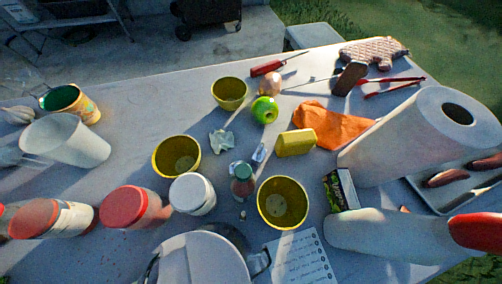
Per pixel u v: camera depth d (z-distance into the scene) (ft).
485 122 0.743
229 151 1.436
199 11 5.660
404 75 2.063
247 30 6.791
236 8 5.941
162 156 1.236
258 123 1.492
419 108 0.769
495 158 1.417
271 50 6.203
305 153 1.463
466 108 0.782
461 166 1.471
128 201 0.836
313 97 1.801
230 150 1.441
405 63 2.186
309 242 1.128
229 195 1.256
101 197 1.205
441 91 0.832
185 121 1.565
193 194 0.868
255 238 1.127
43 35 5.708
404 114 0.837
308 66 2.056
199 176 0.916
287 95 1.796
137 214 0.813
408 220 0.650
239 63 2.019
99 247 1.060
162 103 1.657
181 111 1.620
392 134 0.897
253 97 1.757
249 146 1.469
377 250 0.727
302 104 1.608
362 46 2.172
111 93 1.688
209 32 6.583
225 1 5.657
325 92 1.847
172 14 7.114
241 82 1.567
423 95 0.811
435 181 1.299
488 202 1.329
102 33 6.200
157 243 1.086
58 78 4.986
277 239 1.127
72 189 1.222
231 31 6.696
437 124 0.725
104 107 1.598
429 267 1.095
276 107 1.429
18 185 1.217
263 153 1.311
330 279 1.036
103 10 5.324
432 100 0.797
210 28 6.728
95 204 1.181
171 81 1.813
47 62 5.298
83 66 5.290
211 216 1.180
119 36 6.161
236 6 5.888
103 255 1.041
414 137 0.798
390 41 2.265
